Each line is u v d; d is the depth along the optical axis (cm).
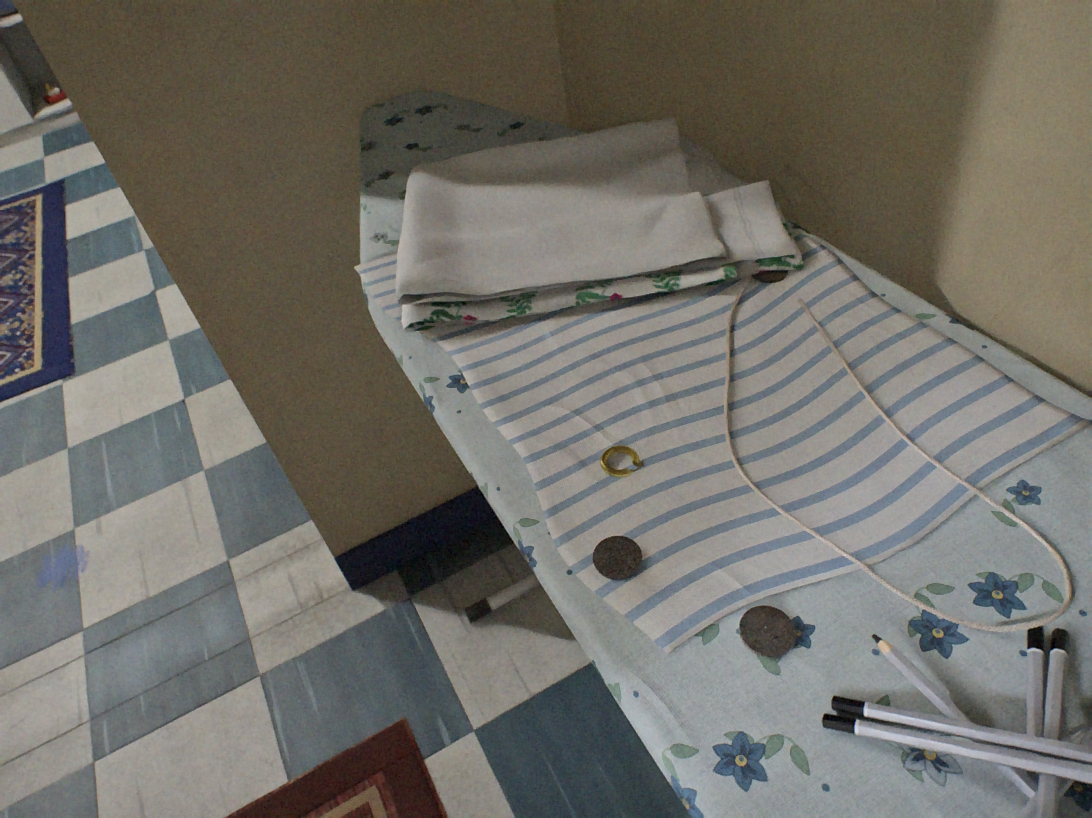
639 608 42.3
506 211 72.1
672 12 82.8
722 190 66.5
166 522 173.8
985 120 55.9
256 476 179.9
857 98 65.4
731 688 38.5
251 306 110.0
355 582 151.7
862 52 62.9
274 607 153.0
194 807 127.3
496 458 52.0
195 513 174.5
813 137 72.0
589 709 128.9
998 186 57.2
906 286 69.7
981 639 38.4
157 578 162.8
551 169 75.7
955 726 33.9
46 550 173.4
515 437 52.8
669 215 65.5
